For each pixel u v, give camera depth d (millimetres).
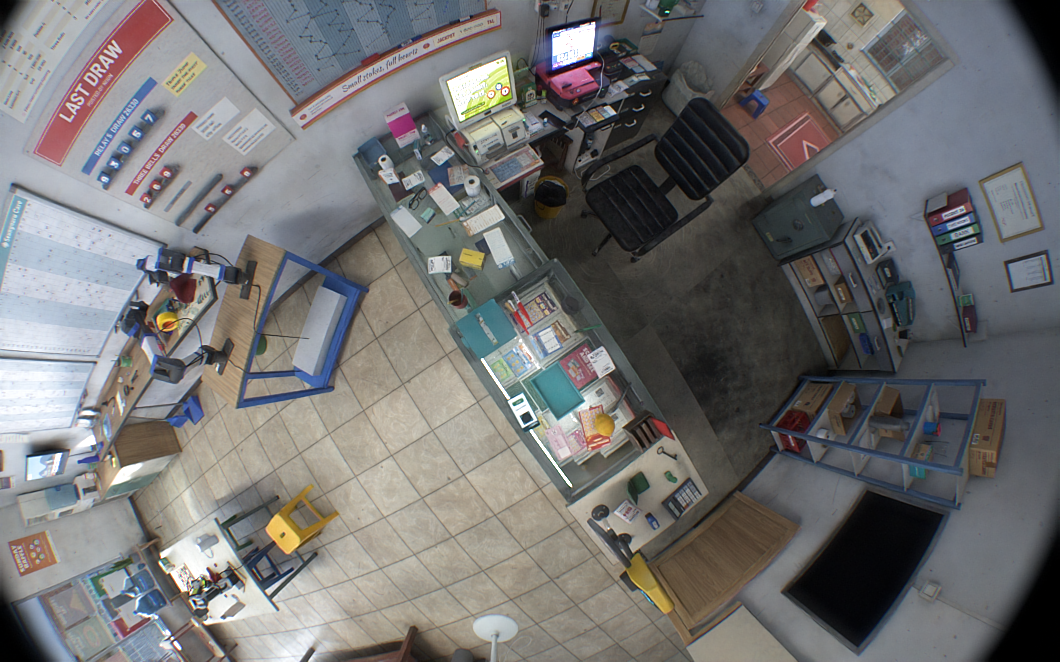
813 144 2381
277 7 507
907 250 1067
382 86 1125
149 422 1583
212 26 404
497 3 987
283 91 819
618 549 766
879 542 573
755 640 667
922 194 795
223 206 1032
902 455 672
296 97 880
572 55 1243
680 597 1234
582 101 1411
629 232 1642
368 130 1319
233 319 1087
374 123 1303
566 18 1234
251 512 1466
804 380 1868
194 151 705
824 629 466
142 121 434
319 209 1575
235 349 1066
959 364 676
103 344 782
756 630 714
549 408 1075
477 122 1291
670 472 1043
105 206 486
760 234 2127
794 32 1507
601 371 1108
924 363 997
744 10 1188
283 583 1266
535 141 1529
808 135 2401
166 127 533
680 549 1621
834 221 1503
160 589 1129
